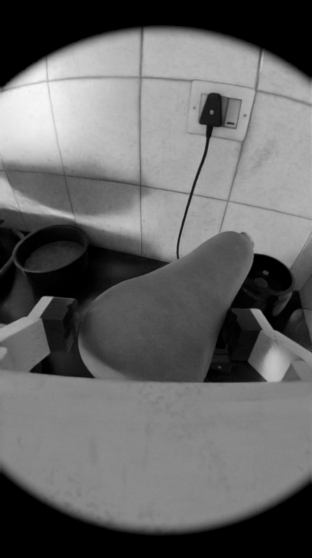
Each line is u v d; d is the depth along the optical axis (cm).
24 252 54.3
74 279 53.1
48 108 40.3
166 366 8.0
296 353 7.4
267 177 40.1
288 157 36.6
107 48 31.0
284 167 38.0
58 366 39.4
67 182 51.9
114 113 38.9
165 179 45.7
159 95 35.2
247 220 47.3
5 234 66.4
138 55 31.2
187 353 8.5
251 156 38.4
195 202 47.6
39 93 38.3
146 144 41.7
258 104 32.4
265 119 33.6
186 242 55.4
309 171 37.1
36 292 51.0
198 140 38.9
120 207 53.3
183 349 8.4
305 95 29.1
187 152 40.9
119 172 47.1
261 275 41.5
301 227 44.8
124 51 31.0
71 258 56.8
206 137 35.9
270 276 41.5
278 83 29.3
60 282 50.8
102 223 58.1
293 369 6.8
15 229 62.4
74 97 38.0
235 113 33.6
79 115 40.3
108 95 36.8
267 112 32.8
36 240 57.4
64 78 35.7
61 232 59.7
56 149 46.5
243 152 38.3
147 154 43.0
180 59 30.5
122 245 61.7
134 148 42.8
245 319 9.2
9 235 66.1
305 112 30.9
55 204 57.5
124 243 61.0
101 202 53.6
